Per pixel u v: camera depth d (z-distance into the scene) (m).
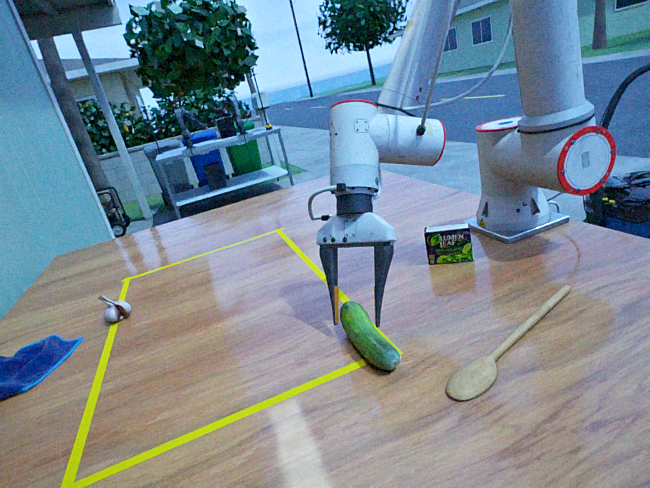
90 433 0.626
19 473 0.583
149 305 1.009
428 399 0.537
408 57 0.770
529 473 0.420
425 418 0.510
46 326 1.032
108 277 1.271
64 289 1.259
